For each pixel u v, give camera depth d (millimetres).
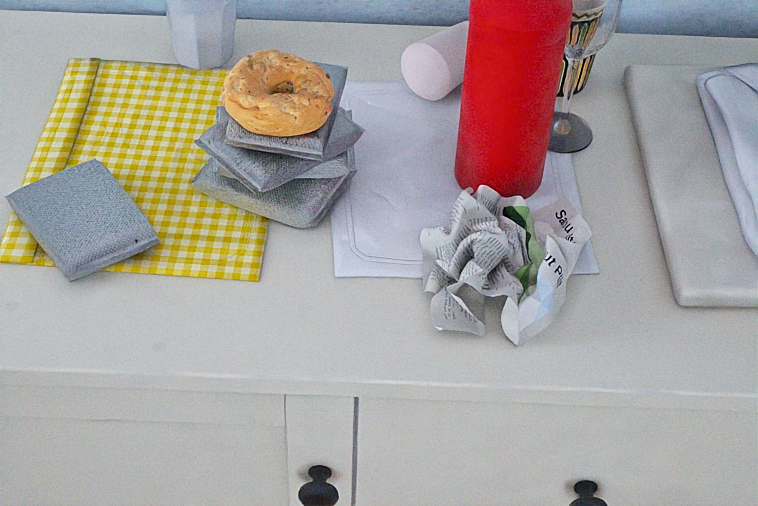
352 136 1055
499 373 955
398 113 1161
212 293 1003
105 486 1097
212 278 1014
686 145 1111
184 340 969
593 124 1162
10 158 1107
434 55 1137
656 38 1257
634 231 1066
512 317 957
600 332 986
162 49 1222
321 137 1016
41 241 1012
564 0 964
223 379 949
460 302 972
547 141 1058
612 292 1016
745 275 1003
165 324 979
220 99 1168
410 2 1263
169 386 957
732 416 986
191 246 1035
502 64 973
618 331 987
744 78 1150
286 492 1096
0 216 1057
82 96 1161
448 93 1183
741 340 985
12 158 1107
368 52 1228
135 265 1018
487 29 958
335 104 1046
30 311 985
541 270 972
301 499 1035
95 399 992
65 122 1136
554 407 984
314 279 1017
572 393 951
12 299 993
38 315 982
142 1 1270
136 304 993
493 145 1033
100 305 991
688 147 1109
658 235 1063
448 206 1078
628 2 1257
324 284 1013
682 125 1130
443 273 1009
